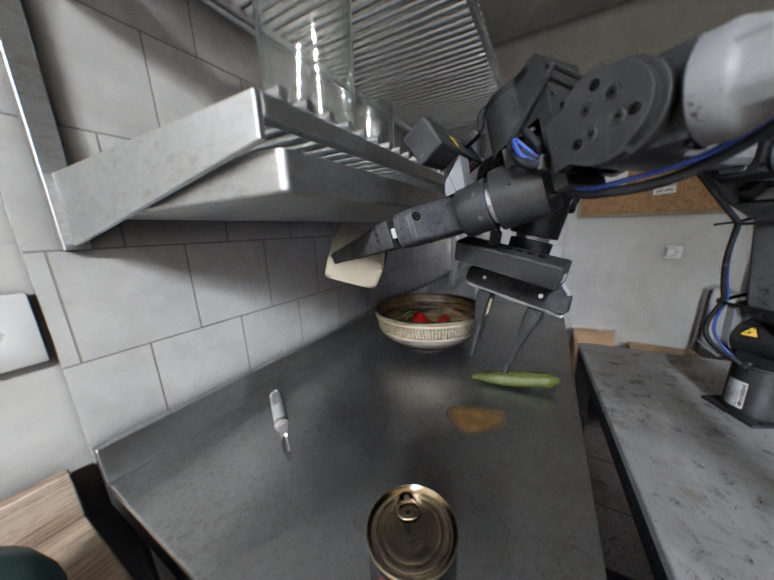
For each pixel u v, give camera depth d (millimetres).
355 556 297
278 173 167
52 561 239
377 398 574
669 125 153
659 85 145
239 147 163
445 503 241
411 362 724
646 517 305
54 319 346
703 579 244
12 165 309
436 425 491
